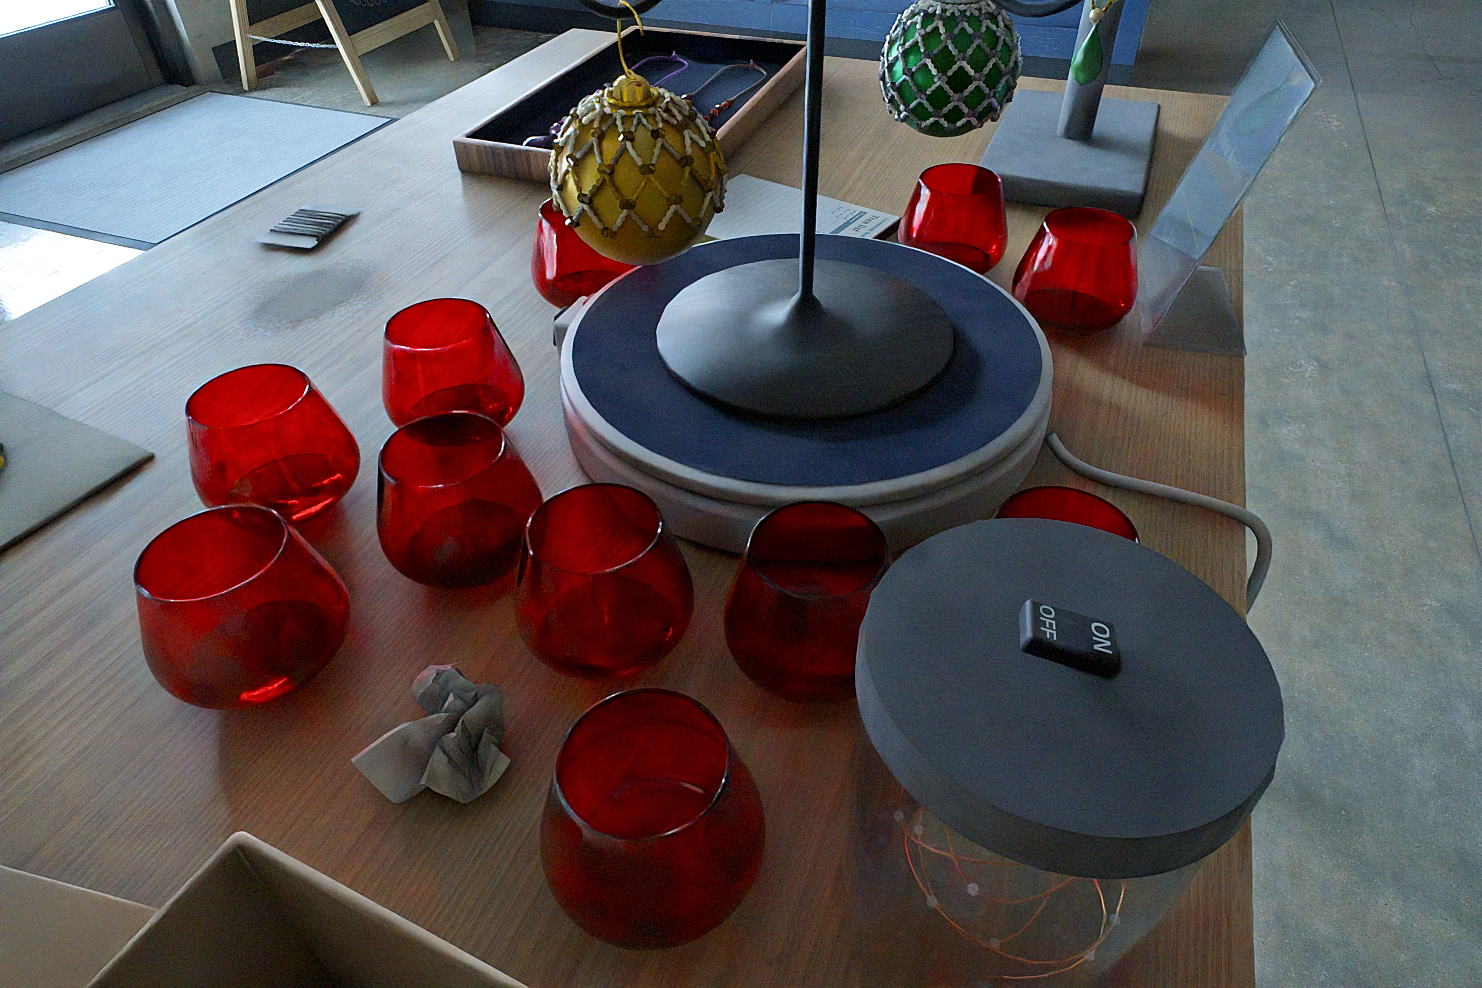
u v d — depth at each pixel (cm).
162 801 32.5
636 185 32.1
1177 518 42.9
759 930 28.9
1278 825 113.2
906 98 43.7
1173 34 362.4
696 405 42.4
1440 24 364.8
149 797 32.6
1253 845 111.2
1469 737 122.4
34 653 37.6
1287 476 162.3
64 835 31.6
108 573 40.9
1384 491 159.1
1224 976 27.8
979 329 47.2
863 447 40.0
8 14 394.4
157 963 18.3
